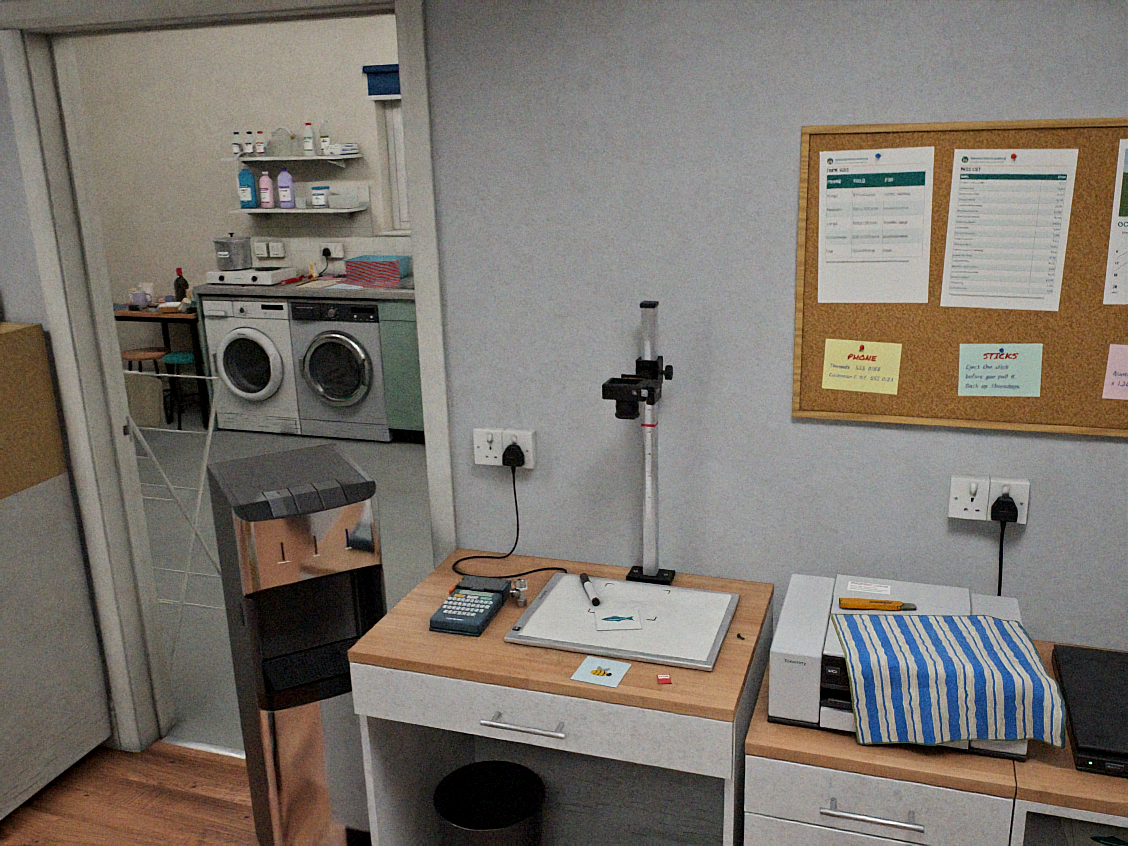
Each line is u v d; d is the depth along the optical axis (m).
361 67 6.005
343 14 2.338
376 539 2.291
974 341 2.009
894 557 2.192
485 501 2.485
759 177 2.068
